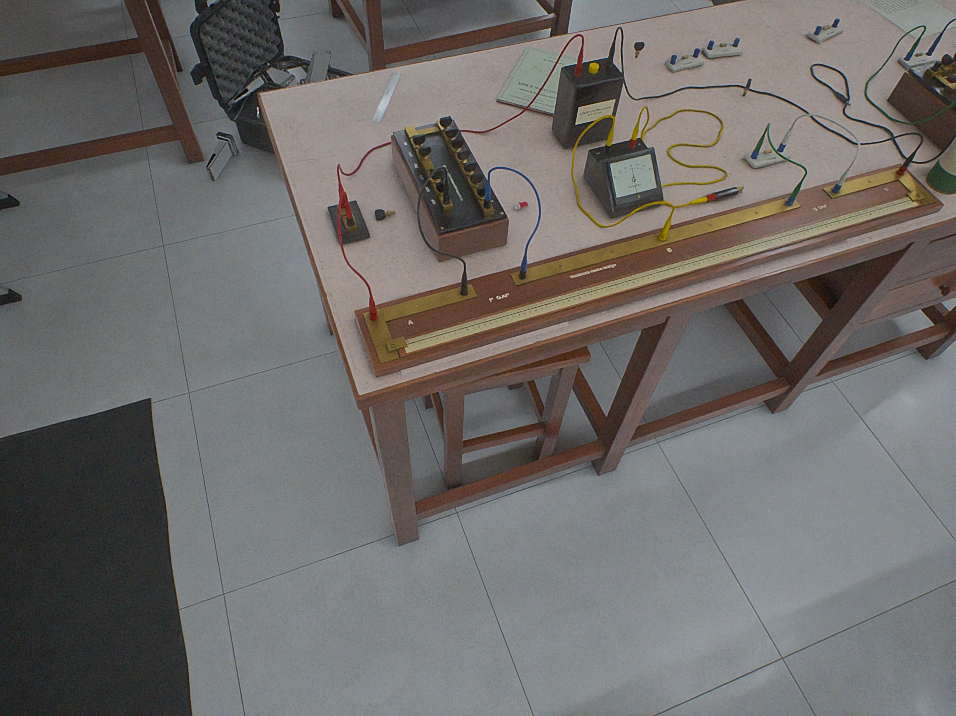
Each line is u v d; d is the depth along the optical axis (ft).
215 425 6.220
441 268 3.904
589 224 4.136
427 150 3.950
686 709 5.050
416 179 3.965
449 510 5.843
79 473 5.911
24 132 8.342
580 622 5.368
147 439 6.111
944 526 5.911
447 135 4.050
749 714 5.045
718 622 5.402
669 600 5.484
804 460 6.215
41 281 7.075
